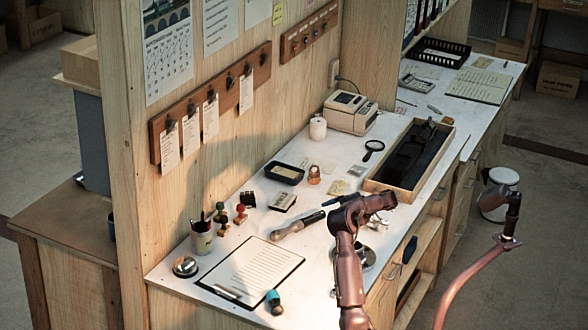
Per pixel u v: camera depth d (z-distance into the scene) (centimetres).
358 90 346.7
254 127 290.8
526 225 437.2
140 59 212.9
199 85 245.6
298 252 259.8
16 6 600.5
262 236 266.8
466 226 394.1
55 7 663.1
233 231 268.7
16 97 550.7
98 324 274.3
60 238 261.5
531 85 601.9
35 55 615.6
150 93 221.5
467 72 428.4
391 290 287.9
